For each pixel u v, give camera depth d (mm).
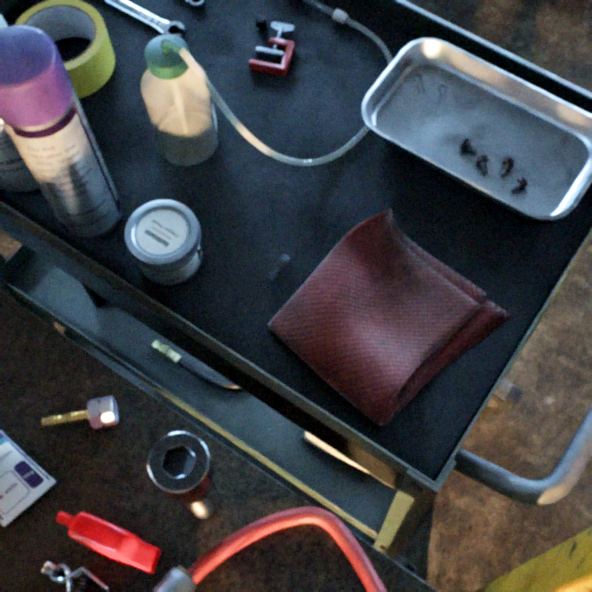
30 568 644
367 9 969
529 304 815
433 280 820
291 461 1143
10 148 801
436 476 750
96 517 635
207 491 592
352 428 766
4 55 645
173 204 804
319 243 845
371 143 893
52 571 642
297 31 957
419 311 807
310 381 785
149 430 687
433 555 1511
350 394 767
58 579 626
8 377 707
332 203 864
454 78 907
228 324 809
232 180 876
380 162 883
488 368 789
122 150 893
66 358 714
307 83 927
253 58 942
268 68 924
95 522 632
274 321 803
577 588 417
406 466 723
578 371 1651
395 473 846
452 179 874
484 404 745
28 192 872
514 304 815
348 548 634
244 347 800
